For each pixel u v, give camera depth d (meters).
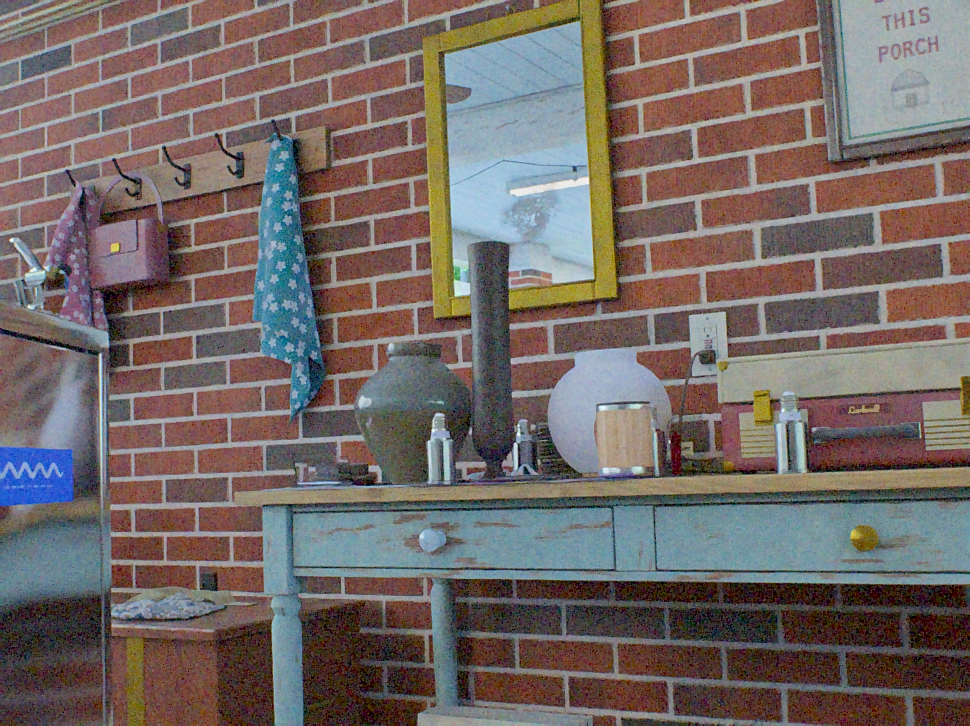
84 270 2.857
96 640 1.045
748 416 1.589
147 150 2.911
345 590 2.516
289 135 2.651
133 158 2.929
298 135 2.637
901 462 1.489
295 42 2.683
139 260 2.769
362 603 2.381
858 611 1.978
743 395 1.595
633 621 2.180
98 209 2.901
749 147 2.122
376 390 1.826
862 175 2.016
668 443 1.920
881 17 1.998
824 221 2.044
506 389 1.786
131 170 2.905
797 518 1.480
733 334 2.116
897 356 1.496
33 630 0.926
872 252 2.000
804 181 2.070
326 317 2.592
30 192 3.123
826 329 2.035
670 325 2.178
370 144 2.557
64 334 1.009
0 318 0.896
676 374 2.166
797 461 1.499
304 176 2.644
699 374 2.140
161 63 2.902
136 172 2.841
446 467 1.749
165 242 2.801
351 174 2.577
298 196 2.650
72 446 1.015
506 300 1.812
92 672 1.033
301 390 2.558
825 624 2.001
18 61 3.186
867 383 1.513
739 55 2.142
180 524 2.772
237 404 2.704
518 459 2.049
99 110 3.009
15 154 3.167
